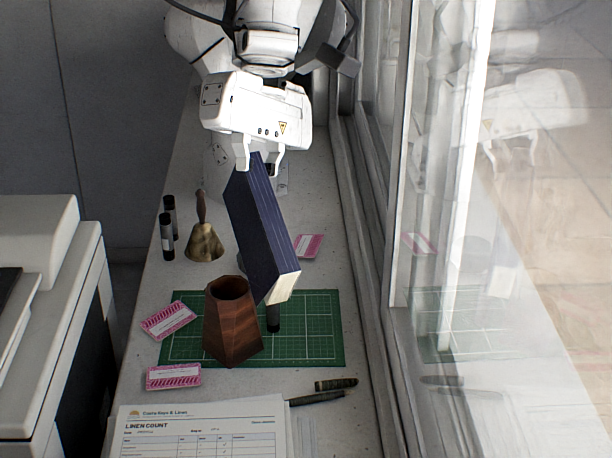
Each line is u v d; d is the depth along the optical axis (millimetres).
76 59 2585
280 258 910
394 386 934
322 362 1049
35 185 2844
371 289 1109
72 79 2624
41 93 2646
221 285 1043
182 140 1676
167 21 1283
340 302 1172
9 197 1081
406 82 818
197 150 1632
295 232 1347
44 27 2518
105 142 2761
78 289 990
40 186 2847
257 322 1041
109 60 2593
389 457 872
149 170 2832
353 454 910
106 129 2733
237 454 860
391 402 929
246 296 1001
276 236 923
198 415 912
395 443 887
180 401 986
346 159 1462
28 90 2637
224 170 1404
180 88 2662
